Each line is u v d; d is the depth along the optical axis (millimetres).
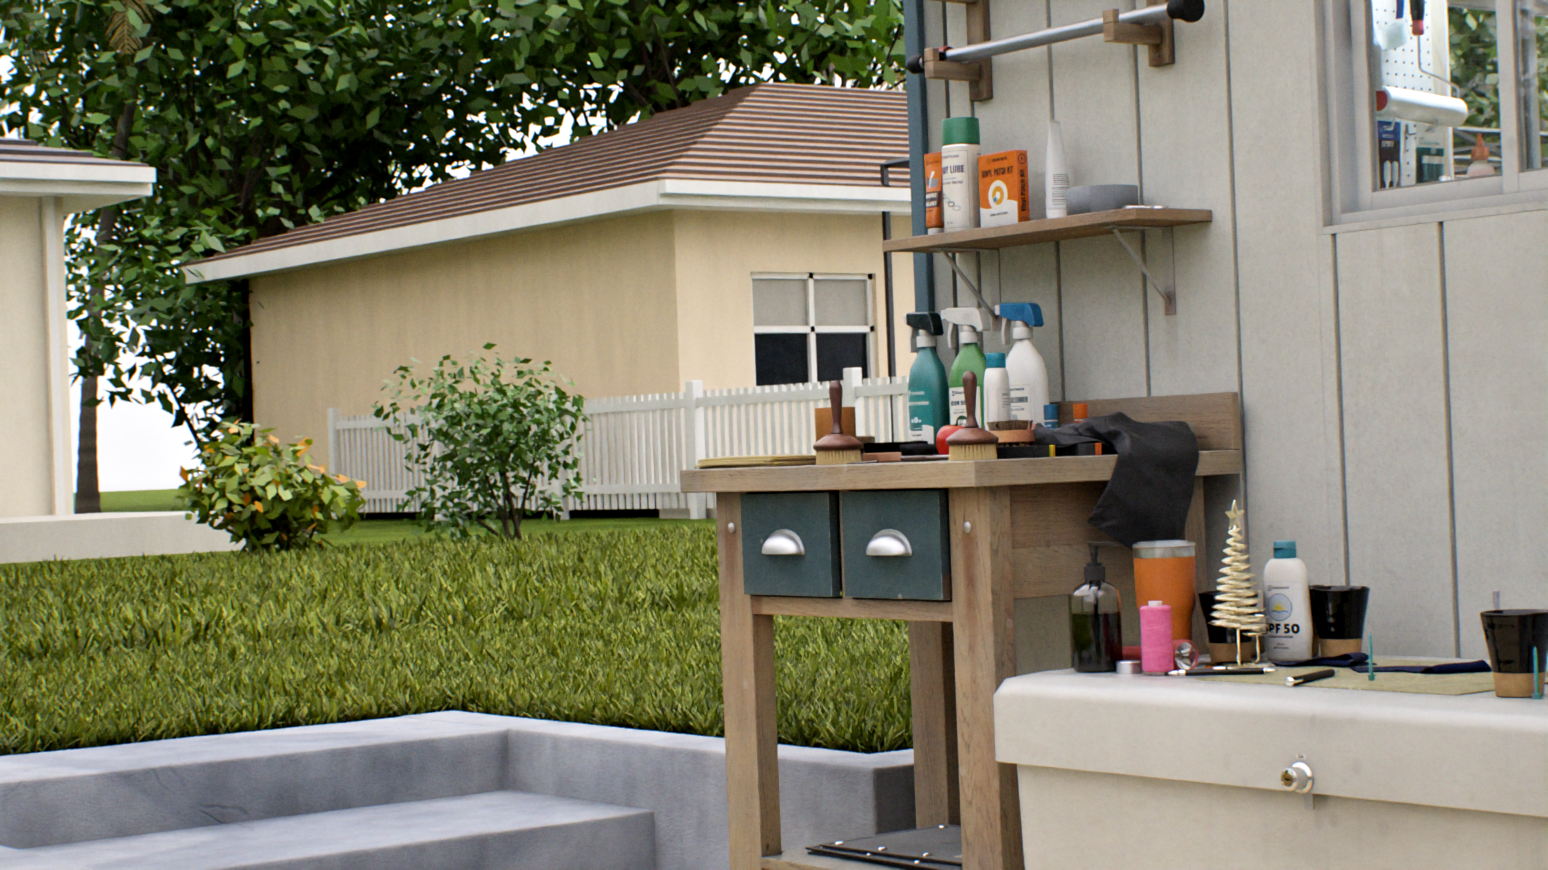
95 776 5223
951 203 4642
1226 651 3860
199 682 6774
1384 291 4039
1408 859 3264
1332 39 4134
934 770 4706
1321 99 4139
